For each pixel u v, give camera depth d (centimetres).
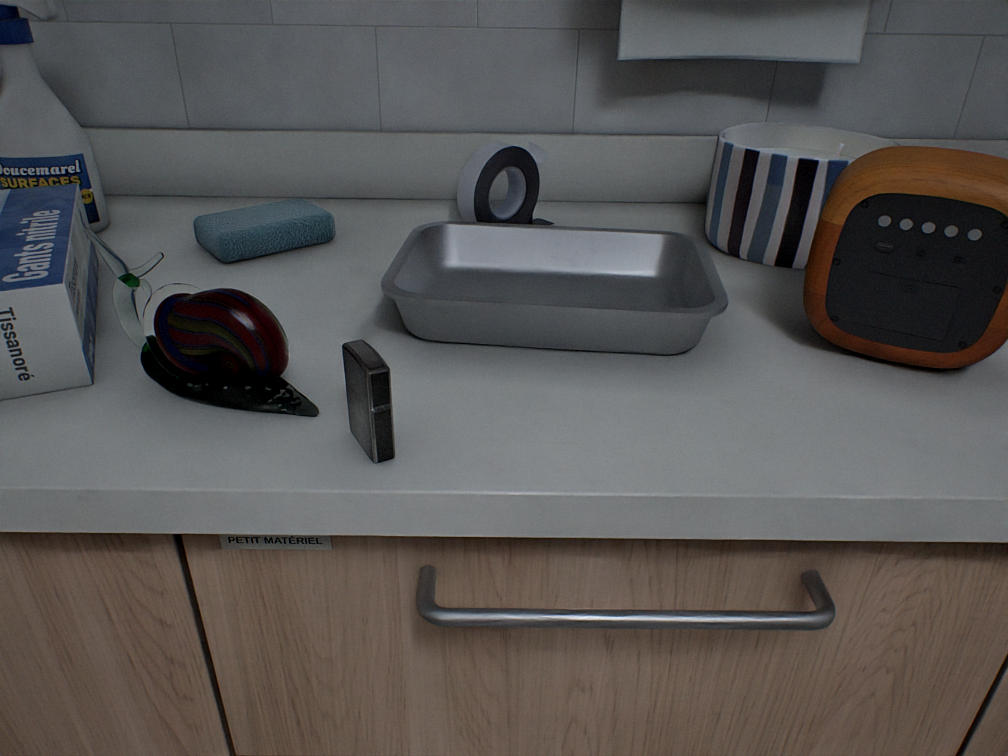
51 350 44.5
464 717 49.8
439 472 39.2
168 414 43.7
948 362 47.4
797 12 68.5
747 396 46.3
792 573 43.4
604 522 38.7
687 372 48.9
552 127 78.5
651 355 50.8
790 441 42.1
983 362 50.6
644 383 47.5
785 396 46.4
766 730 50.4
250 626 45.6
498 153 66.4
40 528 38.9
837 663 47.2
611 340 49.9
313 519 38.6
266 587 44.0
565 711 49.5
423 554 42.7
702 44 70.3
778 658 47.0
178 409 44.1
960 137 79.0
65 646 46.5
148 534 42.0
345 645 46.4
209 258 65.5
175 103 77.4
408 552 42.7
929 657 46.9
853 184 46.0
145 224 73.2
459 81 76.3
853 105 77.4
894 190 44.8
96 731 50.5
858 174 46.0
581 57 75.2
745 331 54.3
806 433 42.8
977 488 38.6
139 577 43.6
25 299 42.6
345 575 43.5
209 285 60.3
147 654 46.8
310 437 41.8
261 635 46.0
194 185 80.8
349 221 74.8
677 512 38.4
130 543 42.3
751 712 49.5
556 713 49.6
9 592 44.2
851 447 41.7
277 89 76.7
